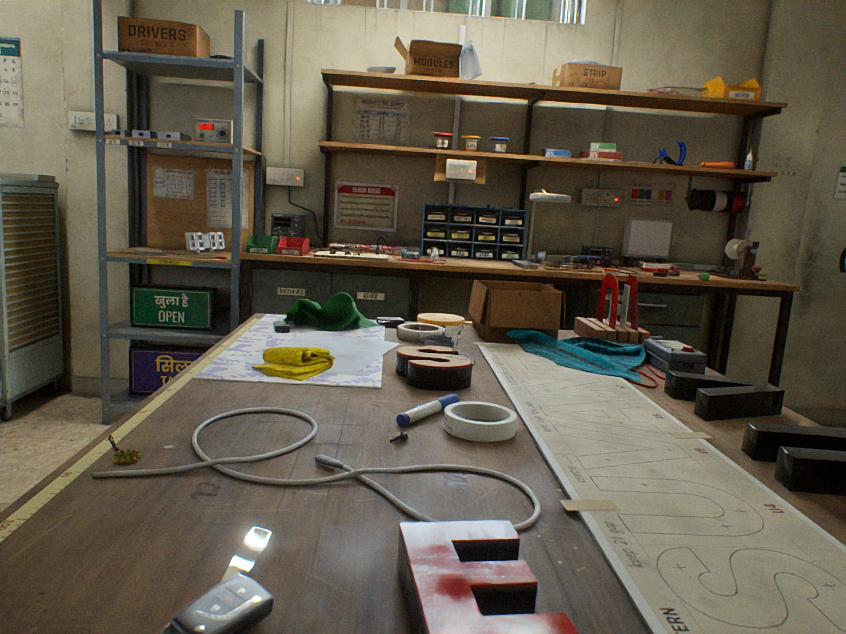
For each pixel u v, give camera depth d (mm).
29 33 3135
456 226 3251
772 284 2835
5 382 2854
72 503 587
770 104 3002
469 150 3039
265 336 1335
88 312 3301
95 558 503
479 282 1546
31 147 3227
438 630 381
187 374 1027
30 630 417
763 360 3499
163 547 524
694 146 3364
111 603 449
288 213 3269
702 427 924
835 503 693
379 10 3185
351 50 3211
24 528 540
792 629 460
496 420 884
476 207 3089
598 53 3263
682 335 2907
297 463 708
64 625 424
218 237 3198
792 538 597
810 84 3256
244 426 812
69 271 3339
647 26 3251
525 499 655
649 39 3262
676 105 3146
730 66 3302
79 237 3234
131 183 3242
